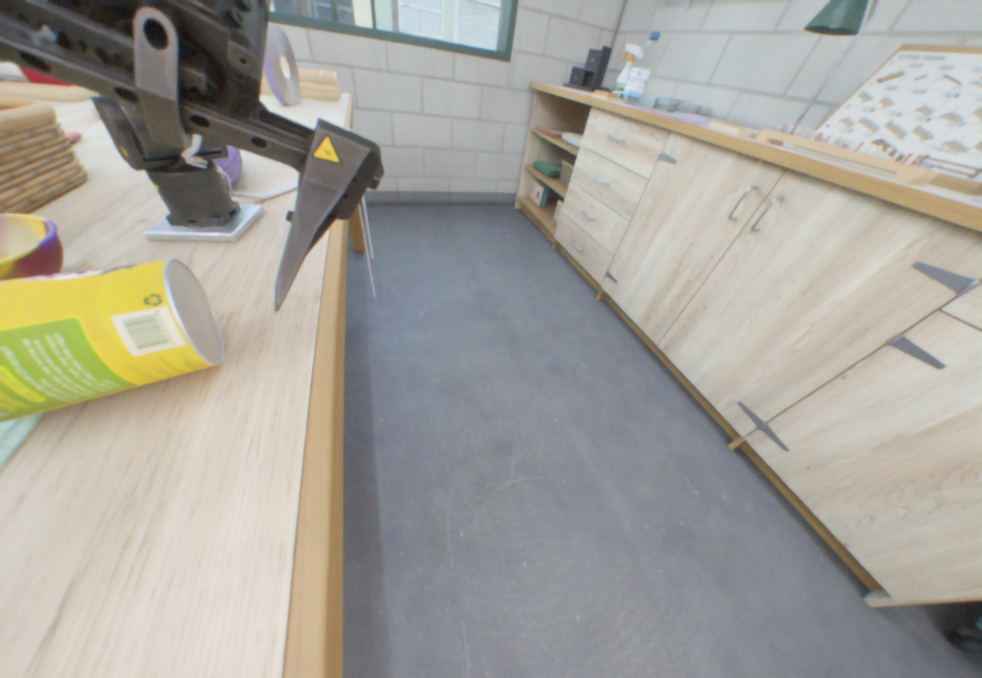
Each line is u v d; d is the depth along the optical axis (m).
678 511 0.885
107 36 0.092
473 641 0.626
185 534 0.140
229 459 0.167
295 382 0.210
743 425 1.000
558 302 1.602
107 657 0.109
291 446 0.177
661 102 1.364
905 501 0.670
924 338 0.618
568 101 2.066
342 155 0.126
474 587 0.694
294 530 0.148
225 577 0.131
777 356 0.882
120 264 0.275
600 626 0.671
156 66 0.096
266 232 0.351
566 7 1.775
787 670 0.651
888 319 0.664
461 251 1.863
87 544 0.131
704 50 1.460
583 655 0.632
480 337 1.325
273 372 0.213
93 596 0.120
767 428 0.930
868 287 0.687
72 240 0.291
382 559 0.709
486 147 2.197
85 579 0.123
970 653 0.710
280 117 0.134
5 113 0.295
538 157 2.278
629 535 0.820
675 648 0.658
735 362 1.001
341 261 0.335
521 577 0.721
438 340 1.277
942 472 0.615
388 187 2.166
